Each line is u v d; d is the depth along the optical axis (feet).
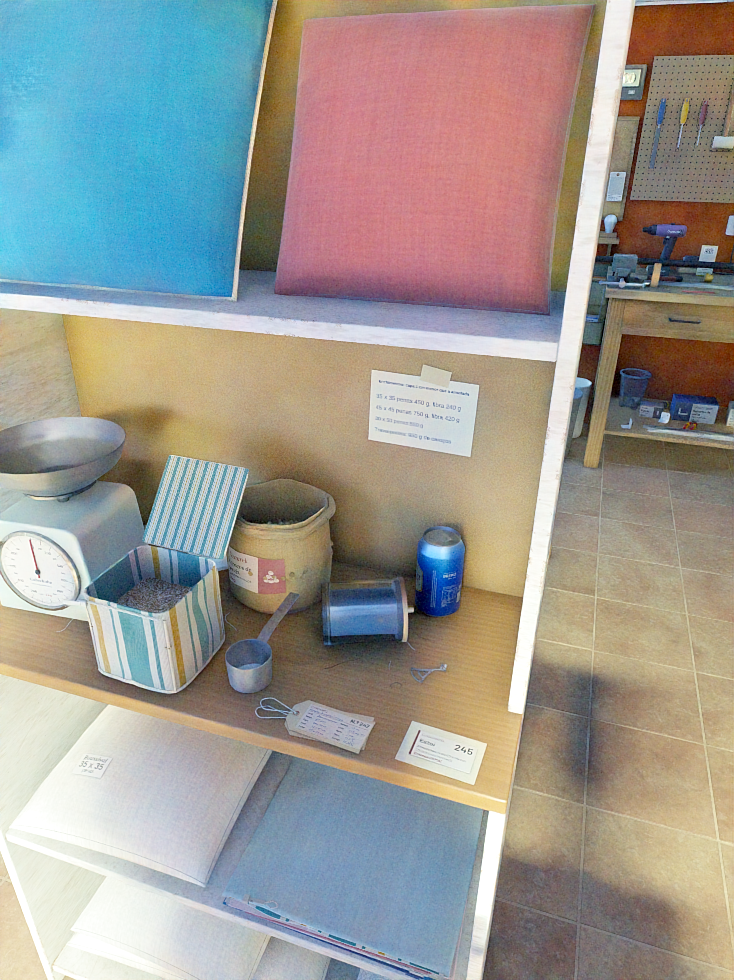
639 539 9.310
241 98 2.447
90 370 3.627
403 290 2.414
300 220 2.438
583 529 9.534
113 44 2.365
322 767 4.041
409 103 2.201
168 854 3.399
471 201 2.198
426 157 2.195
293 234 2.470
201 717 2.680
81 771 3.656
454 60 2.172
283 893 3.370
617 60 1.696
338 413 3.274
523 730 6.305
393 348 3.044
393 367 3.084
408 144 2.213
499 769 2.471
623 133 10.806
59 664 2.938
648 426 11.071
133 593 2.978
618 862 5.167
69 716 4.083
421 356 3.020
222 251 2.464
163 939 3.839
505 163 2.193
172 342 3.392
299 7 2.573
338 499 3.490
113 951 4.197
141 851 3.431
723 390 12.030
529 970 4.493
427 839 3.636
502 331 2.159
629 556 8.931
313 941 3.228
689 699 6.670
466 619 3.234
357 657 2.993
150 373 3.514
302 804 3.814
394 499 3.386
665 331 10.021
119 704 2.801
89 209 2.413
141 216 2.401
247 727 2.635
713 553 9.013
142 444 3.736
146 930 3.872
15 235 2.575
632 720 6.424
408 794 3.883
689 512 9.991
